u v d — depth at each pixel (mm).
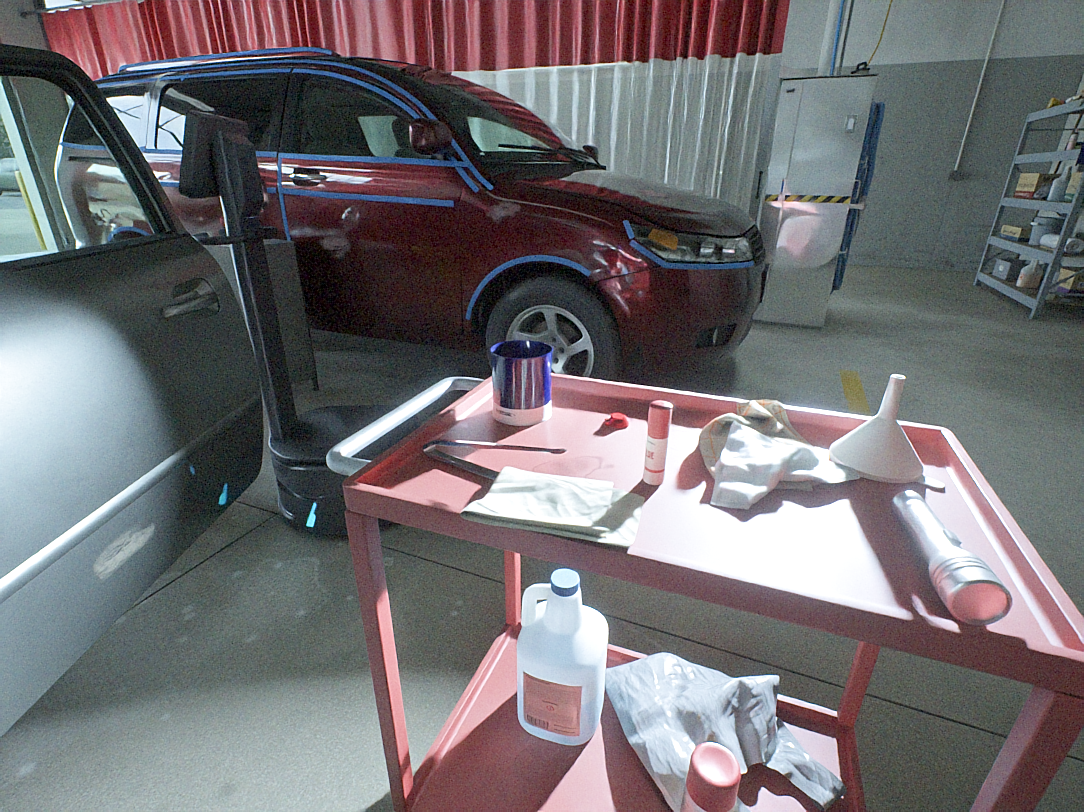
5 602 823
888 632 420
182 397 1202
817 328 4390
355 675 1326
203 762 1126
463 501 592
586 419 795
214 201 2997
